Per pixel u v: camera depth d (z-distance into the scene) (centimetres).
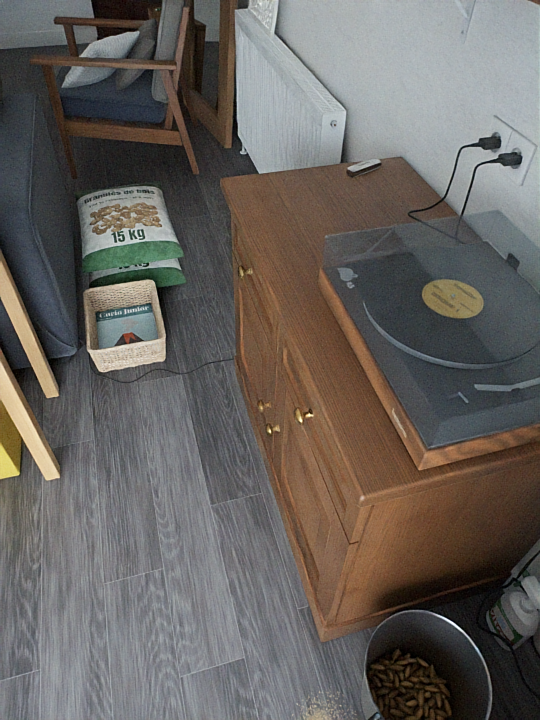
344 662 122.9
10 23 404.1
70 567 137.1
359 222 119.0
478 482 84.0
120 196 217.3
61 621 128.2
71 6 406.8
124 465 158.2
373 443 78.2
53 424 168.1
